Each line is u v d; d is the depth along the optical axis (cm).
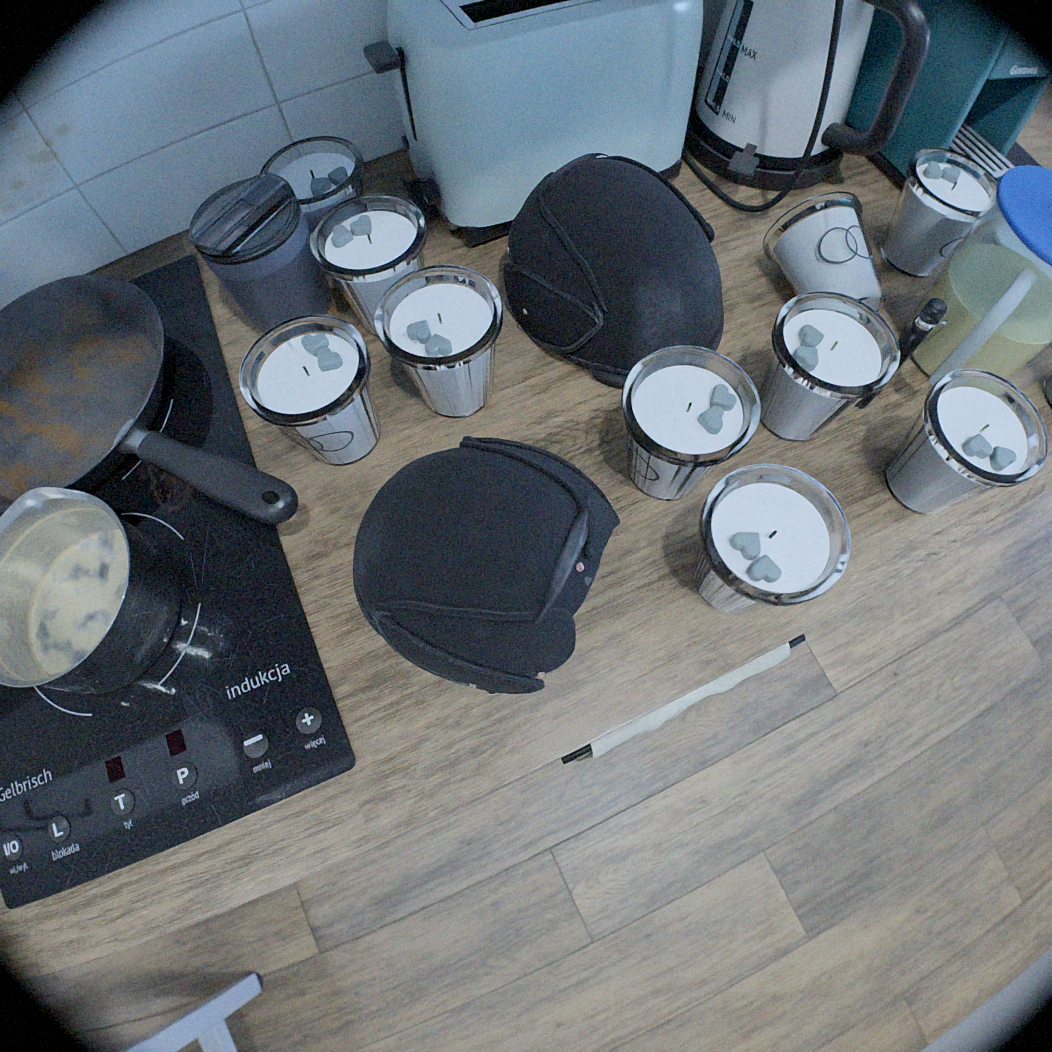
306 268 45.7
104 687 39.4
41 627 42.0
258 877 36.9
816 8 43.2
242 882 36.8
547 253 44.3
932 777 120.3
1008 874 112.2
